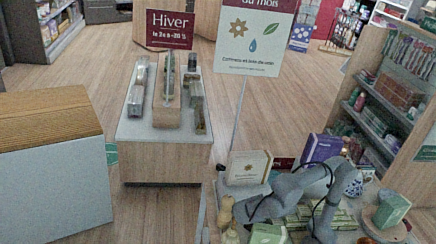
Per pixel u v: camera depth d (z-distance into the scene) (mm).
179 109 2156
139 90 2388
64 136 1577
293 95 4239
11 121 1616
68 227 1905
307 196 1439
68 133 1603
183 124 2303
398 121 2651
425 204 2634
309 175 832
